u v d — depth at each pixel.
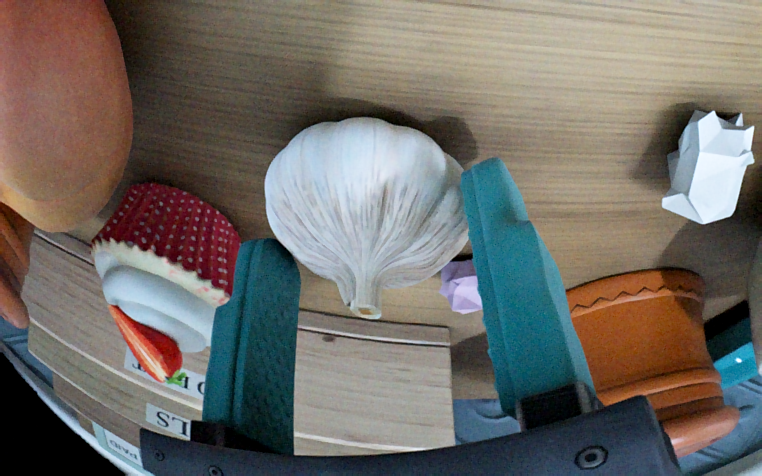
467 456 0.057
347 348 0.211
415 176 0.134
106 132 0.104
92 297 0.180
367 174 0.131
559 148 0.173
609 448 0.051
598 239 0.202
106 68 0.106
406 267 0.135
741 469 0.218
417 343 0.223
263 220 0.188
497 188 0.127
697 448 0.170
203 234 0.170
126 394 0.160
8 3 0.082
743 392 0.318
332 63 0.152
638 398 0.057
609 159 0.178
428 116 0.163
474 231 0.118
